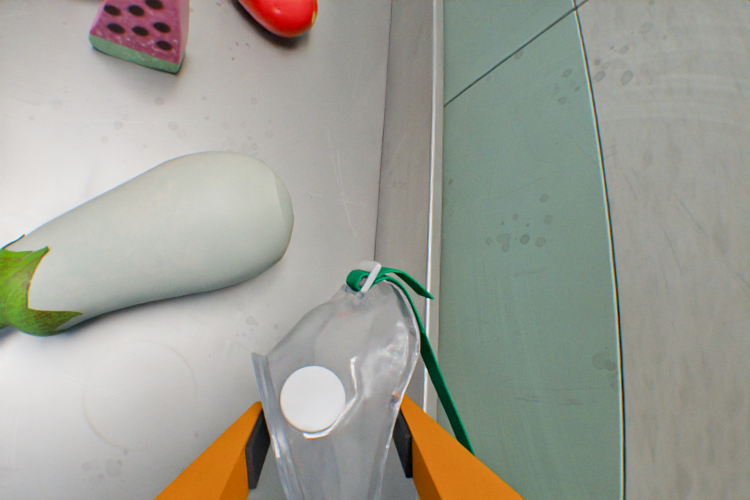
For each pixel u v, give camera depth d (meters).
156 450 0.215
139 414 0.215
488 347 0.212
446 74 0.299
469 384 0.219
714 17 0.134
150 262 0.180
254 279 0.265
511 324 0.202
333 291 0.293
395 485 0.237
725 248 0.124
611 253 0.163
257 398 0.251
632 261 0.154
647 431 0.135
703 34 0.138
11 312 0.159
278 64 0.308
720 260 0.125
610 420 0.149
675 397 0.130
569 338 0.172
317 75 0.325
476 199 0.243
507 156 0.227
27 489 0.178
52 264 0.164
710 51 0.136
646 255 0.149
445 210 0.268
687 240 0.137
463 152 0.263
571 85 0.196
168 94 0.258
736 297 0.119
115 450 0.205
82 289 0.171
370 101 0.349
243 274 0.210
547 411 0.174
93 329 0.212
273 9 0.278
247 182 0.195
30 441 0.184
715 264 0.127
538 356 0.184
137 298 0.191
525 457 0.178
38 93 0.216
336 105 0.329
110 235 0.173
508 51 0.242
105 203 0.179
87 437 0.199
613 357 0.153
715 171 0.131
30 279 0.160
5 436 0.178
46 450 0.187
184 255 0.184
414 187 0.285
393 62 0.357
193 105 0.266
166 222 0.179
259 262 0.210
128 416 0.212
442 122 0.288
